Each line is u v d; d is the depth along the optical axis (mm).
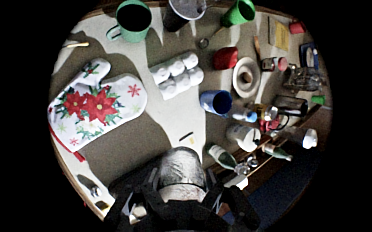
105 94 304
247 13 388
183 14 257
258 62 554
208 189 166
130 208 123
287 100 585
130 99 336
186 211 107
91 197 342
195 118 459
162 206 105
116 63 324
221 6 428
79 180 322
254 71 529
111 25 301
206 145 501
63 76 271
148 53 355
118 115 330
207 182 175
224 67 409
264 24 538
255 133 457
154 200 111
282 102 601
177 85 385
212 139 510
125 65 335
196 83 415
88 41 284
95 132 312
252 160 542
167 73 355
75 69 283
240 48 496
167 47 375
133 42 323
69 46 256
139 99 349
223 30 448
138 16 306
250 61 502
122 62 330
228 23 415
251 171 553
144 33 286
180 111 429
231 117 506
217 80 472
